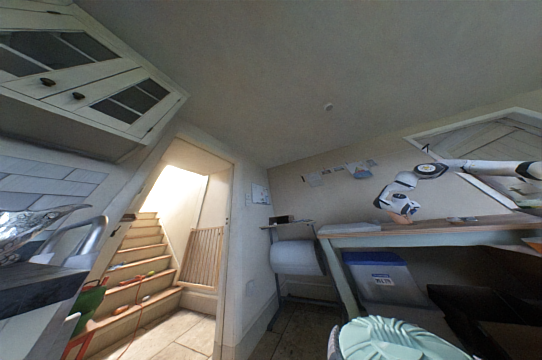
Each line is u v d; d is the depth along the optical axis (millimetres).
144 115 597
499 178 1667
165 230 2206
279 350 766
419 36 808
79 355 718
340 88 1087
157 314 1186
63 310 201
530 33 856
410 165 1473
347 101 1221
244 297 910
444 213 1149
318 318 974
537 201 663
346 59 887
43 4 460
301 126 1486
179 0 589
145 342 931
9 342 122
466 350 604
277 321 989
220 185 2232
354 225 1107
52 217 253
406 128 1732
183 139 1189
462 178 1220
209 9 622
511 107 1348
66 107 391
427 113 1503
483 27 800
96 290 862
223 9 627
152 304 1188
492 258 923
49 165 481
